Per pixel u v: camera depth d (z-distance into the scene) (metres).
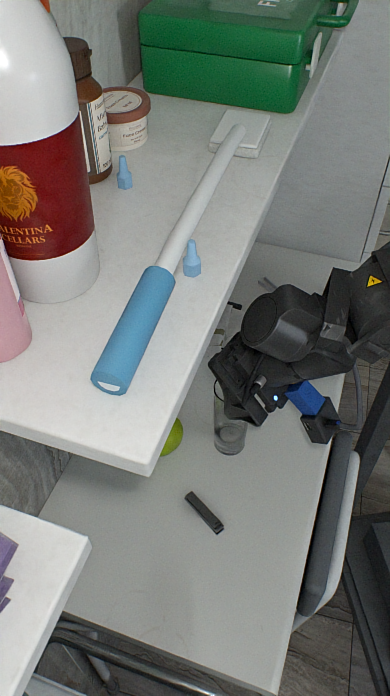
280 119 0.628
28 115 0.314
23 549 0.350
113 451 0.340
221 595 0.683
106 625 0.661
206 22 0.592
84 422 0.354
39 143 0.328
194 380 0.909
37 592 0.332
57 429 0.351
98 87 0.489
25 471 0.686
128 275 0.449
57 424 0.353
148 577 0.698
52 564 0.343
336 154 0.971
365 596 1.346
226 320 0.977
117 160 0.569
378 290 0.526
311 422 0.646
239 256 0.465
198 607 0.674
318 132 0.954
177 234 0.436
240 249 0.471
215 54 0.612
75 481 0.787
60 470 0.789
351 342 0.539
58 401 0.365
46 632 0.324
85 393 0.370
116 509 0.759
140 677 1.365
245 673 0.627
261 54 0.595
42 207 0.359
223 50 0.605
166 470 0.799
